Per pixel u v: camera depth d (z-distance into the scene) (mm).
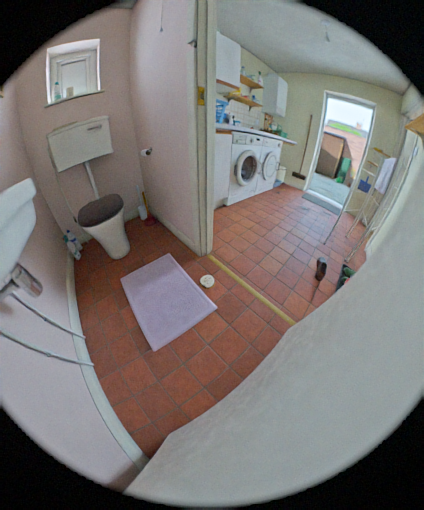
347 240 1244
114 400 347
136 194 1380
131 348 568
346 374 91
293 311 725
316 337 274
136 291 820
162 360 544
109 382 410
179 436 217
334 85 818
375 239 966
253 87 1288
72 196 907
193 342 623
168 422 316
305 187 2384
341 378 93
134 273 923
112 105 695
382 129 685
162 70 395
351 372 86
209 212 841
